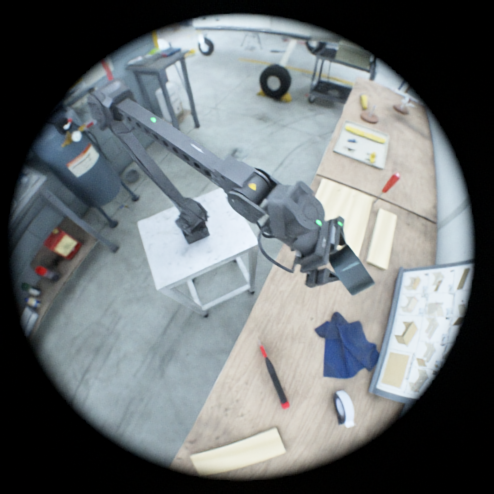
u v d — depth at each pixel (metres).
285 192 0.306
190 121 2.601
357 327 0.647
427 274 0.620
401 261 0.757
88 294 1.647
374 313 0.681
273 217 0.321
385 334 0.624
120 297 1.630
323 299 0.712
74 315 1.571
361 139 1.064
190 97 2.161
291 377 0.612
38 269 1.309
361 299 0.705
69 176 1.345
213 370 1.384
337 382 0.597
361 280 0.362
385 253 0.756
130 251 1.808
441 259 0.716
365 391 0.578
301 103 2.705
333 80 3.029
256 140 2.372
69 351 1.443
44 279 1.484
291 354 0.641
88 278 1.710
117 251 1.814
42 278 1.489
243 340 0.666
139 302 1.608
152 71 1.663
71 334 1.503
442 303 0.525
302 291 0.727
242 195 0.340
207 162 0.364
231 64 3.370
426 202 0.875
